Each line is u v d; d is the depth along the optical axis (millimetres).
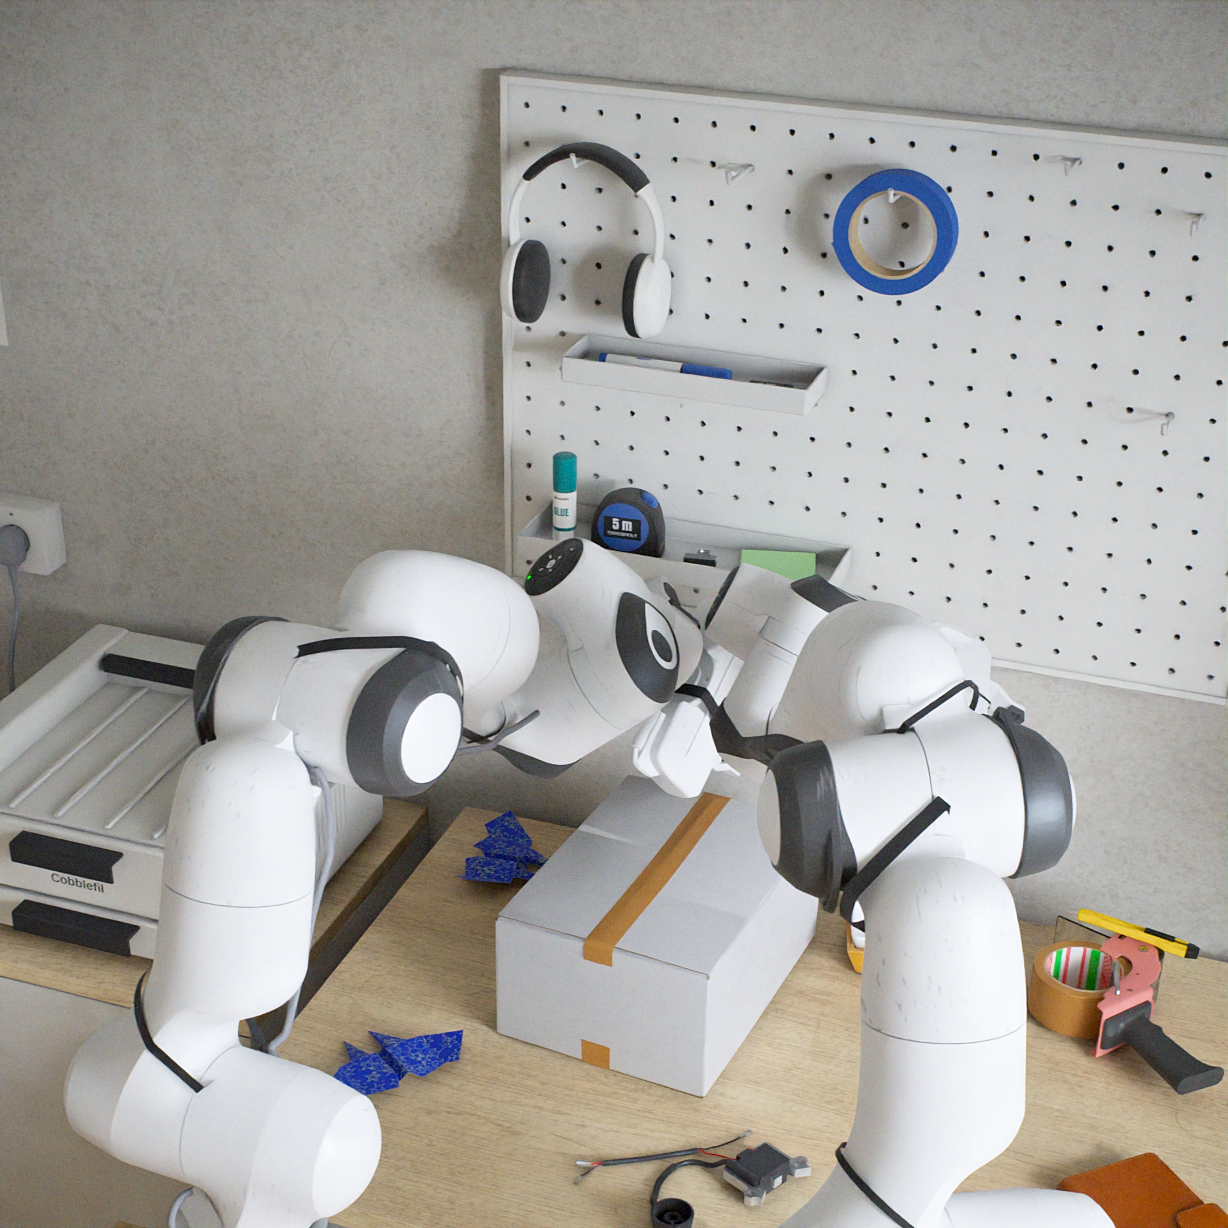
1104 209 1977
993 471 2134
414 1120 2068
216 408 2448
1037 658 2214
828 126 2028
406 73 2177
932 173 2016
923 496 2173
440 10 2133
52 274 2439
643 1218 1955
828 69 2029
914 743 1498
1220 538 2087
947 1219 1491
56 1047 2372
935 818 1463
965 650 2056
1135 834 2301
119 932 2280
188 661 2508
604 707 1924
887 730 1536
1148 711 2228
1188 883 2307
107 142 2333
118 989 2292
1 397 2546
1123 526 2115
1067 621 2183
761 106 2038
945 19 1971
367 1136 1610
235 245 2339
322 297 2333
